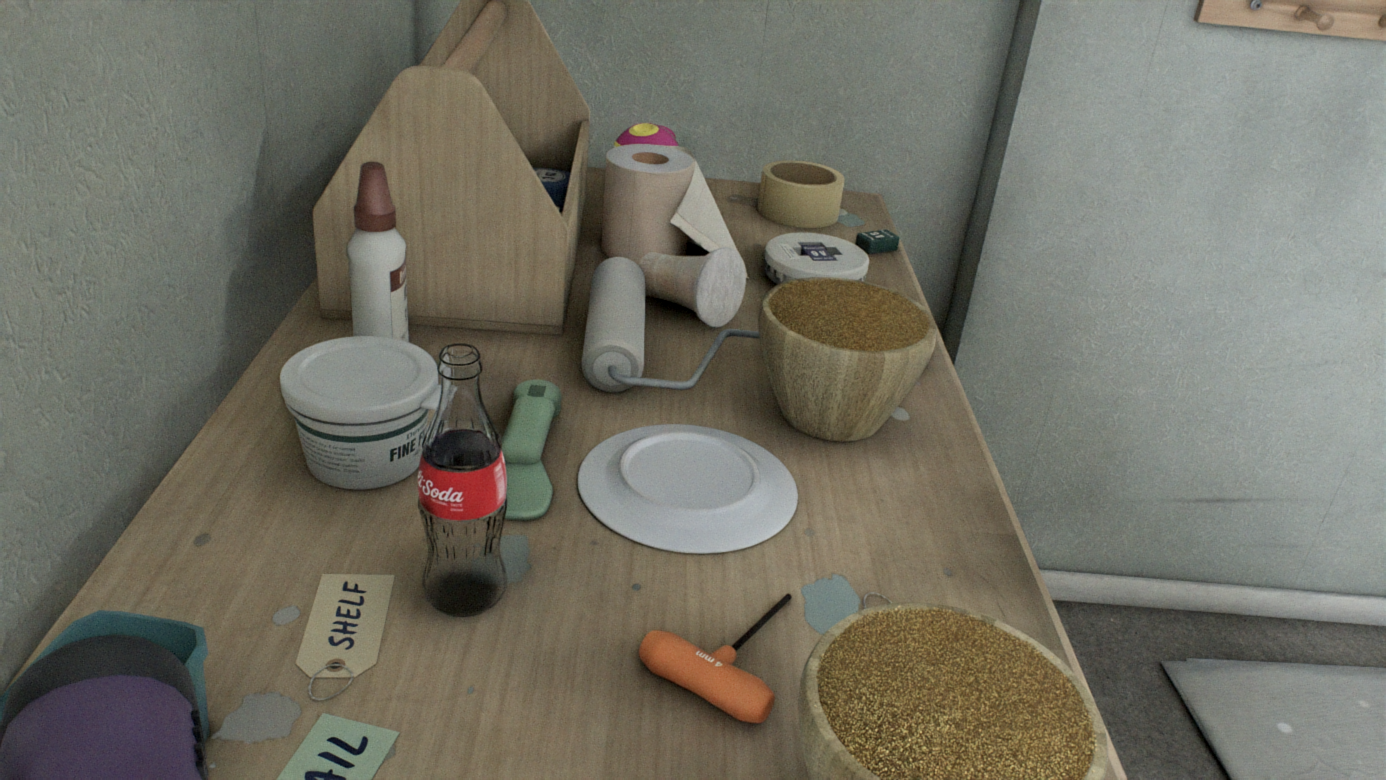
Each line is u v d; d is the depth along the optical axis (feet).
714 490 2.618
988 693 1.695
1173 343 5.683
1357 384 5.791
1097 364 5.747
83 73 2.341
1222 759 5.448
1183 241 5.406
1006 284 5.529
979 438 3.015
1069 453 6.021
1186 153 5.188
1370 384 5.790
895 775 1.558
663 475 2.654
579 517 2.536
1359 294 5.536
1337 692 5.943
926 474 2.831
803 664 2.183
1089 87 5.041
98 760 0.979
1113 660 6.071
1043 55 4.972
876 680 1.709
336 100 4.117
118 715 1.029
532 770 1.895
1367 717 5.798
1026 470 6.078
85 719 1.018
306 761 1.865
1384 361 5.722
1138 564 6.392
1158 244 5.415
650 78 5.366
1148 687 5.910
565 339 3.297
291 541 2.367
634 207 3.719
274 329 3.656
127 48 2.519
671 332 3.403
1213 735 5.583
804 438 2.930
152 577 2.228
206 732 1.872
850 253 3.804
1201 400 5.848
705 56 5.312
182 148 2.848
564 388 3.043
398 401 2.437
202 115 2.952
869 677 1.709
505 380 3.051
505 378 3.061
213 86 3.007
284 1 3.490
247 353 3.430
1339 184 5.255
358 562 2.327
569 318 3.422
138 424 2.733
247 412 2.790
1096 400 5.854
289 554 2.329
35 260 2.220
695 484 2.633
